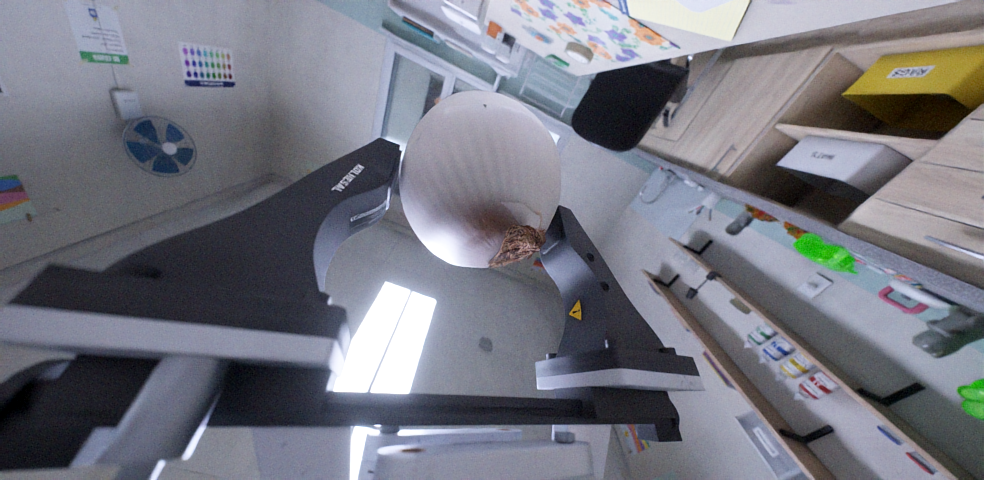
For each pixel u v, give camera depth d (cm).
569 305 11.7
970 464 87.0
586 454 5.9
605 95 172.6
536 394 229.5
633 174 288.4
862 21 117.1
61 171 148.6
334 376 6.1
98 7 141.2
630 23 54.4
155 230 203.5
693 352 182.4
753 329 154.6
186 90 194.7
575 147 277.6
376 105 269.5
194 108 204.1
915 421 98.4
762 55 157.9
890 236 86.0
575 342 10.2
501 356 246.7
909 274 78.0
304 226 6.4
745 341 147.6
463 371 217.8
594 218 316.2
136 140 160.3
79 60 141.3
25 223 142.5
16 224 139.6
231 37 212.6
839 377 108.4
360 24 235.4
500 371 232.9
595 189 298.7
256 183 290.9
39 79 131.1
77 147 151.4
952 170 79.1
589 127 176.3
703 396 167.6
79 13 135.9
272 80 260.7
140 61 164.9
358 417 5.7
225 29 206.2
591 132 175.2
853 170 104.1
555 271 12.1
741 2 33.9
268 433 5.0
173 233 208.3
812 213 145.1
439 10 199.0
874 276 118.9
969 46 88.2
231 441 132.5
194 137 211.4
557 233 11.7
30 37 124.7
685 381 8.2
